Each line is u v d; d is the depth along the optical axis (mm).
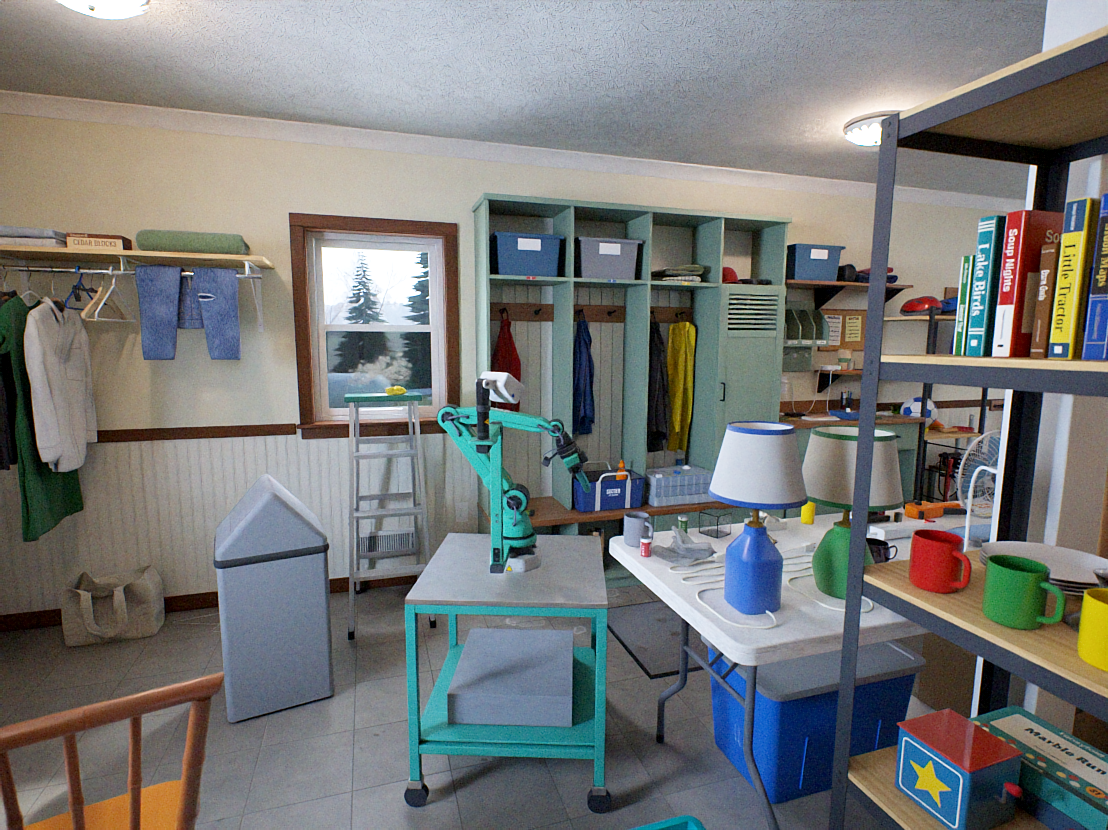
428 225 3149
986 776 1038
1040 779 1079
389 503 3294
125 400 2847
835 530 1539
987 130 1088
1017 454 1286
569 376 3170
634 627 2875
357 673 2480
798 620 1397
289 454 3103
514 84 2433
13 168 2606
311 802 1790
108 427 2840
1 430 2306
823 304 3907
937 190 4106
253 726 2138
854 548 1164
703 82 2405
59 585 2863
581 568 1912
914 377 1026
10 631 2818
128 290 2793
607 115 2765
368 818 1731
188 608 3039
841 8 1865
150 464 2914
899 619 1405
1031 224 947
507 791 1837
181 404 2921
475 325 3292
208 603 3065
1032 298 968
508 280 3075
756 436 1353
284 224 2957
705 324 3520
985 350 1014
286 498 2219
